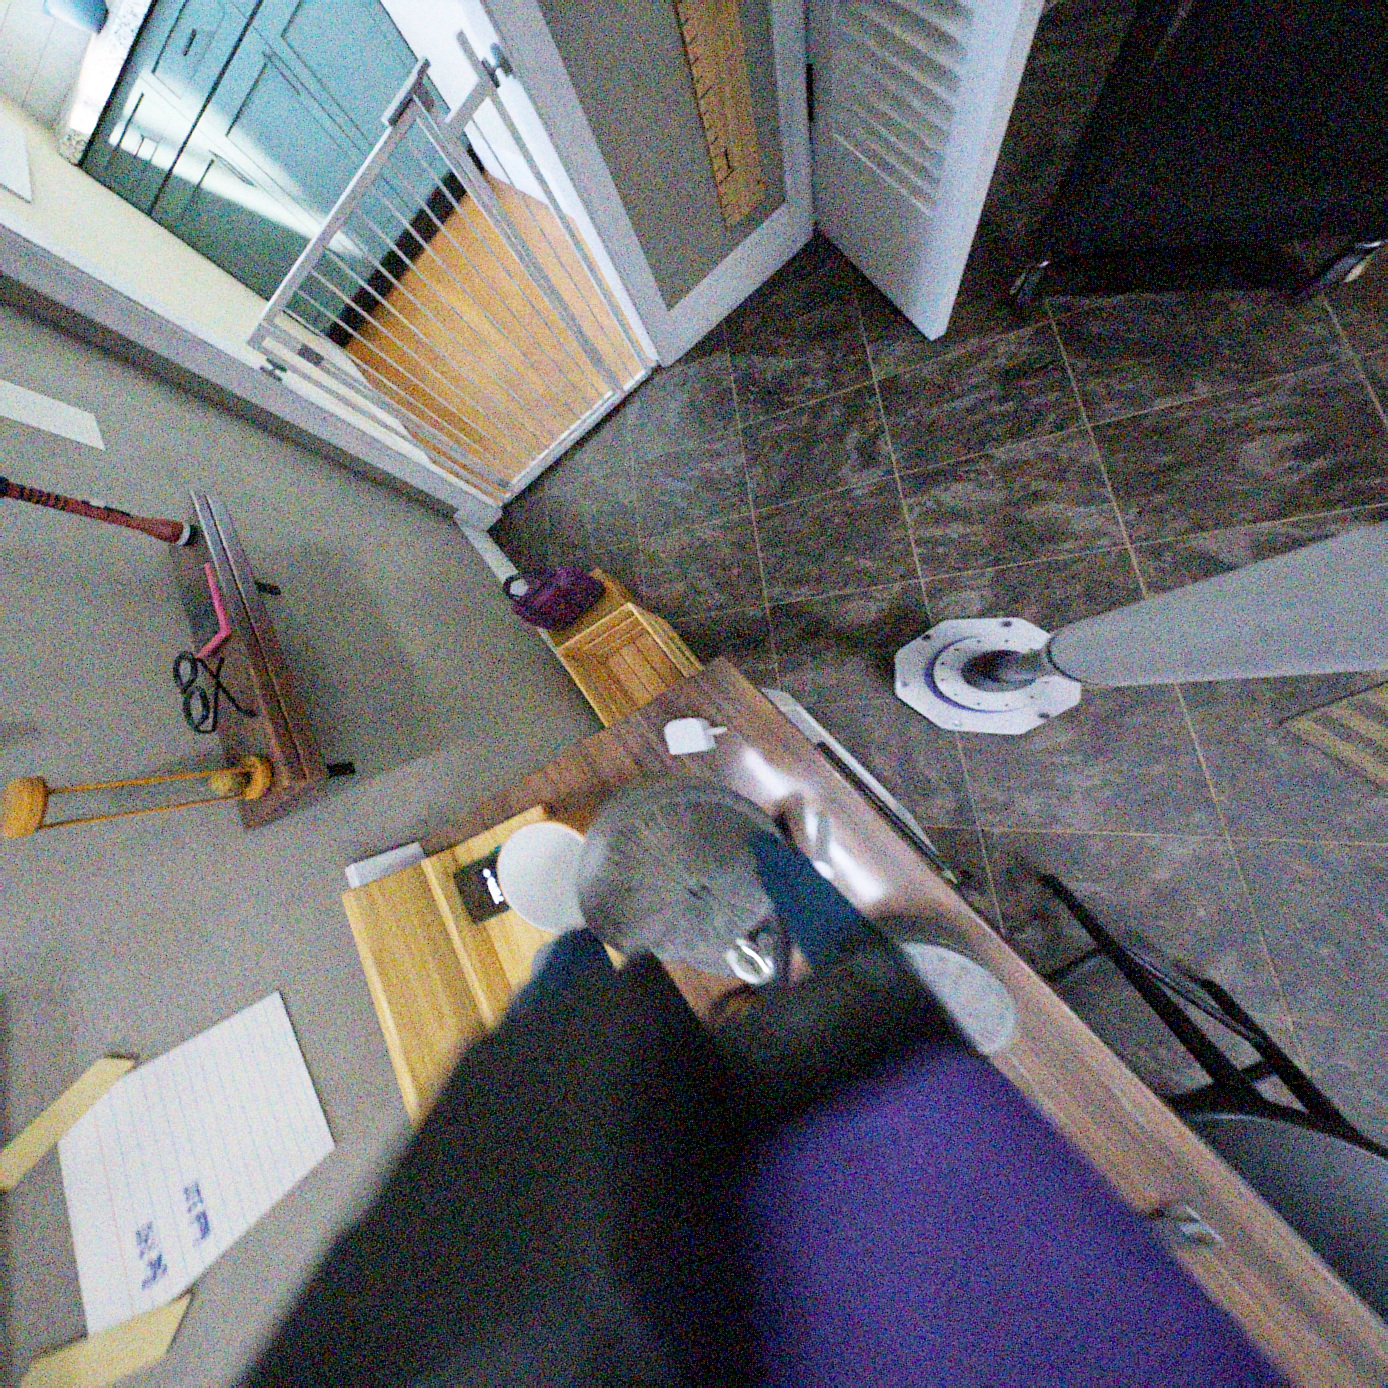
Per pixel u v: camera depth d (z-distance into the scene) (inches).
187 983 11.57
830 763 12.60
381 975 13.32
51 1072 9.30
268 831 15.57
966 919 10.55
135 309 29.94
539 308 65.76
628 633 47.83
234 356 34.80
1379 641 8.16
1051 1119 9.46
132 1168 9.11
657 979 1.98
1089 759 32.16
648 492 52.49
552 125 31.40
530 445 62.46
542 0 26.80
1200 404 32.24
